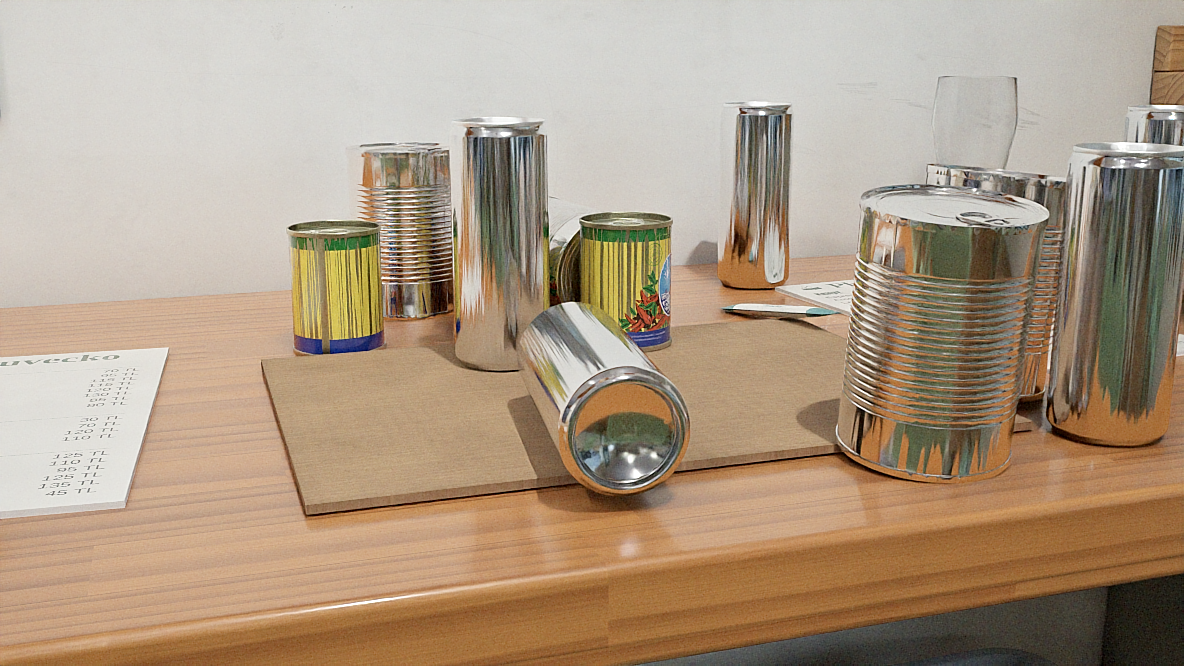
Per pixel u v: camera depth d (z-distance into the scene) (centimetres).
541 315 58.9
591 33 96.0
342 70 90.7
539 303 67.4
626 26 96.8
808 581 46.9
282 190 91.3
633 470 49.1
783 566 46.4
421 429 57.8
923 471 52.1
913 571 48.3
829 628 47.7
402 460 53.5
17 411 61.4
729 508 49.4
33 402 63.0
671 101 99.3
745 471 53.6
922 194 54.8
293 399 62.6
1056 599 123.4
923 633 119.1
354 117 91.7
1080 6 109.3
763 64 101.1
